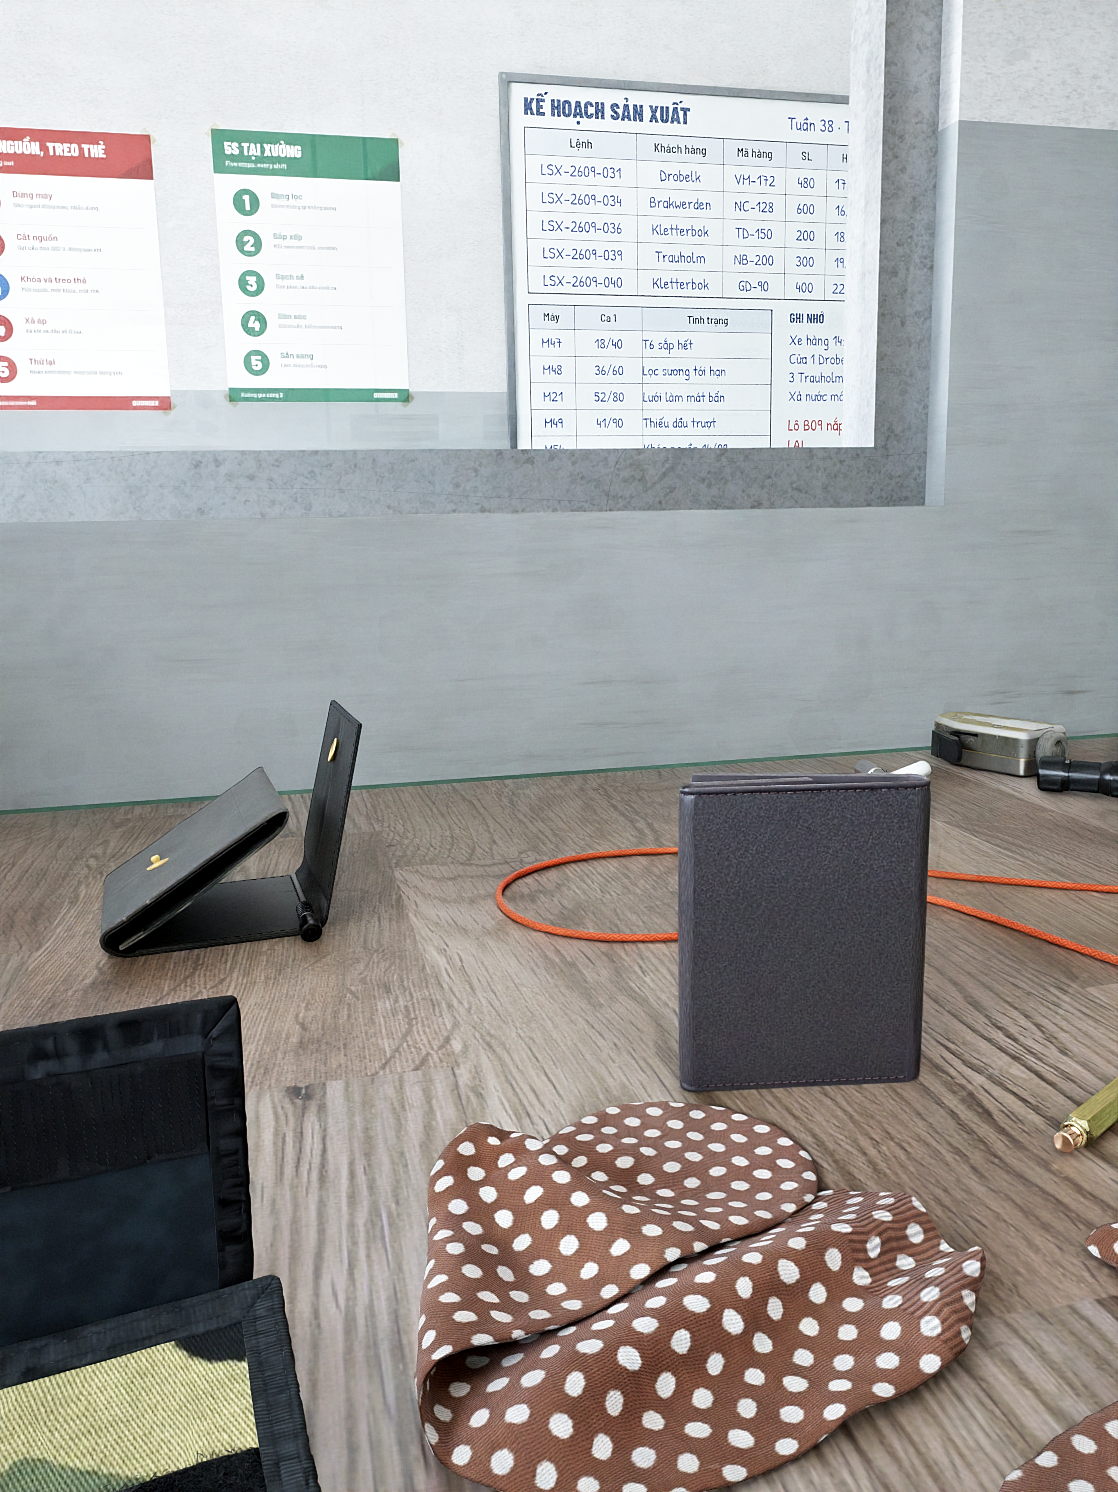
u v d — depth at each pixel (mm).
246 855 562
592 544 937
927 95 968
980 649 1034
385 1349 288
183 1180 294
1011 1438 257
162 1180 293
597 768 970
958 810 793
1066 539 1035
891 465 1017
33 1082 277
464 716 936
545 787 883
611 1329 274
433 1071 433
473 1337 269
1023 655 1045
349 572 896
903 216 981
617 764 973
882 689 1018
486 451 934
